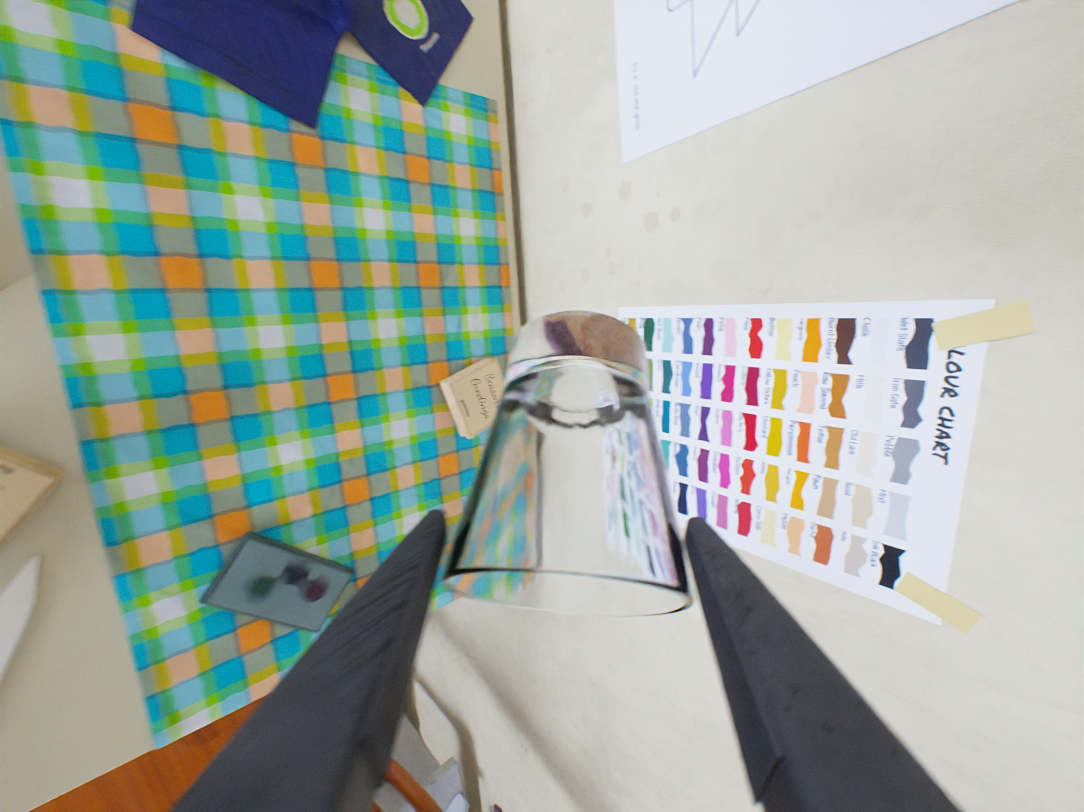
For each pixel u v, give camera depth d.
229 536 0.397
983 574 0.293
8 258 0.301
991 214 0.263
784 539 0.385
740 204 0.368
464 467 0.544
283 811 0.082
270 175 0.389
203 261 0.366
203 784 0.086
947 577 0.306
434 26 0.466
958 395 0.287
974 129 0.263
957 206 0.274
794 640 0.114
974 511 0.291
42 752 0.336
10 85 0.294
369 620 0.119
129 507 0.352
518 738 0.798
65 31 0.307
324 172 0.416
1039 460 0.265
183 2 0.341
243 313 0.387
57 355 0.319
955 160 0.271
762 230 0.358
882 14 0.284
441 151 0.486
